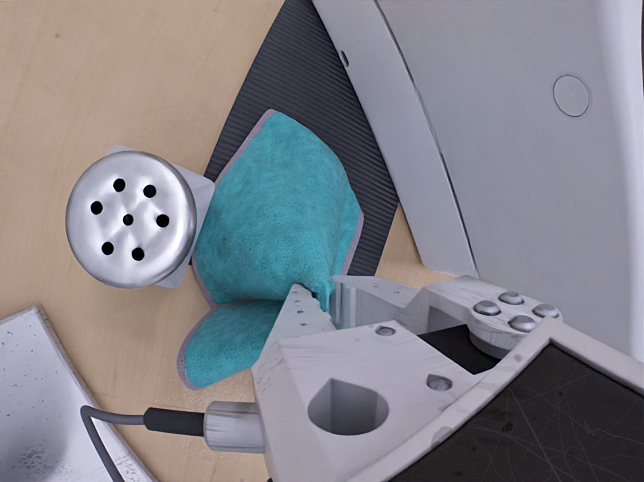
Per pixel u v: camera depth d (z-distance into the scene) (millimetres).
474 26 109
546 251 135
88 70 154
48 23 141
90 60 154
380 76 189
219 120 191
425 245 241
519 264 159
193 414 67
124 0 156
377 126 217
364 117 227
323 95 213
